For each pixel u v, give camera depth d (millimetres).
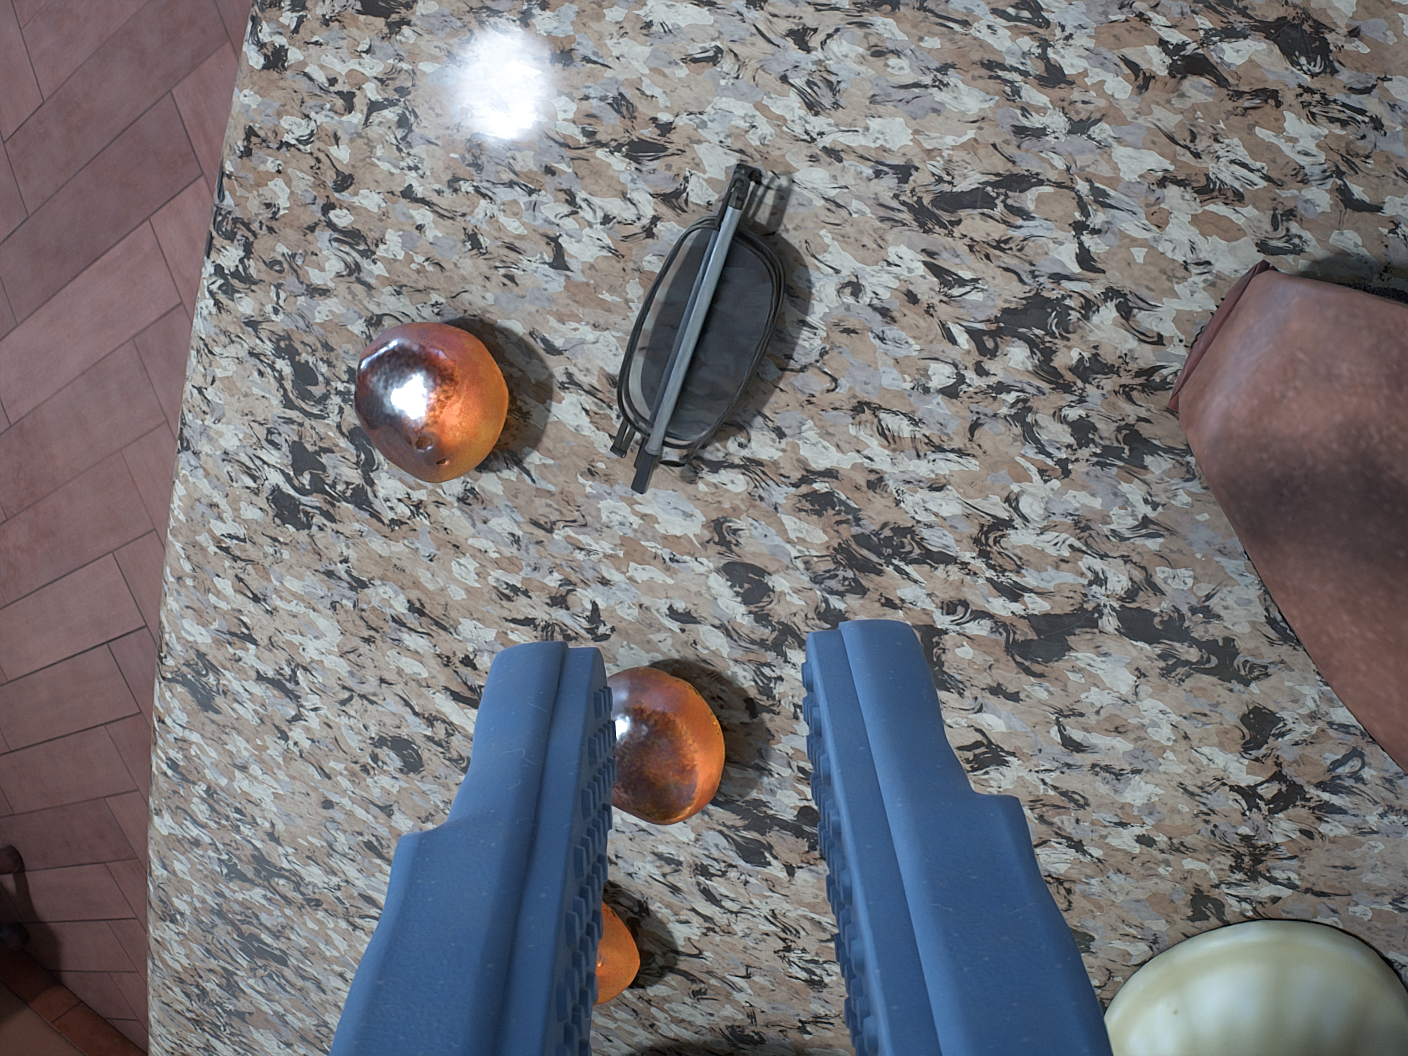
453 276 303
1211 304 232
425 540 321
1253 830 244
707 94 268
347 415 324
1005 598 261
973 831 85
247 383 338
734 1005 312
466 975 74
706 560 289
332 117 309
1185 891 253
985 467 258
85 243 1635
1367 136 213
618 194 281
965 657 267
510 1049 68
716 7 263
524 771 100
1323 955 233
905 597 270
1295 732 237
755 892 301
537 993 73
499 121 290
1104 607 252
